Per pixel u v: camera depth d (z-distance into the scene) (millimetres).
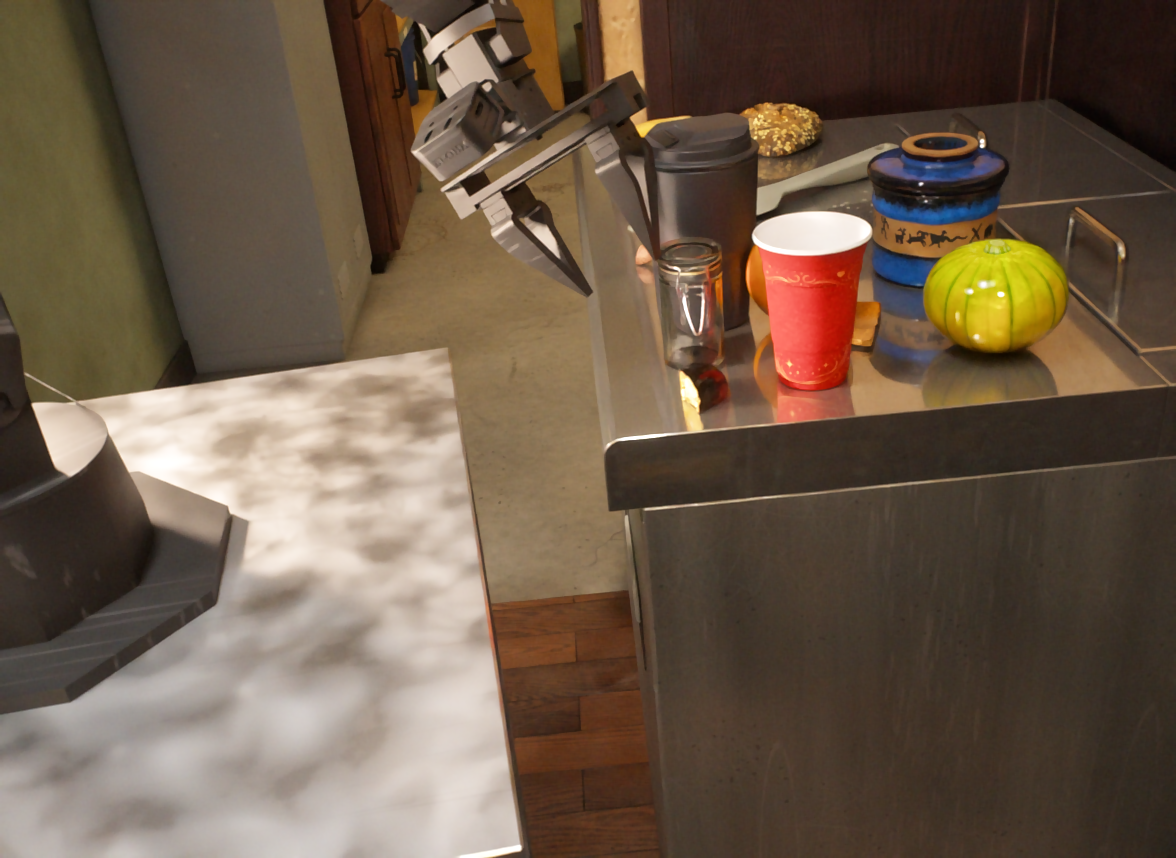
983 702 926
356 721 523
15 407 549
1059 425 806
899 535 843
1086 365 829
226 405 811
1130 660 913
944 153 929
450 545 639
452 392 801
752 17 1467
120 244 2495
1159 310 893
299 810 479
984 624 888
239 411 802
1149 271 959
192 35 2490
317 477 715
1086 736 951
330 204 2836
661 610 864
